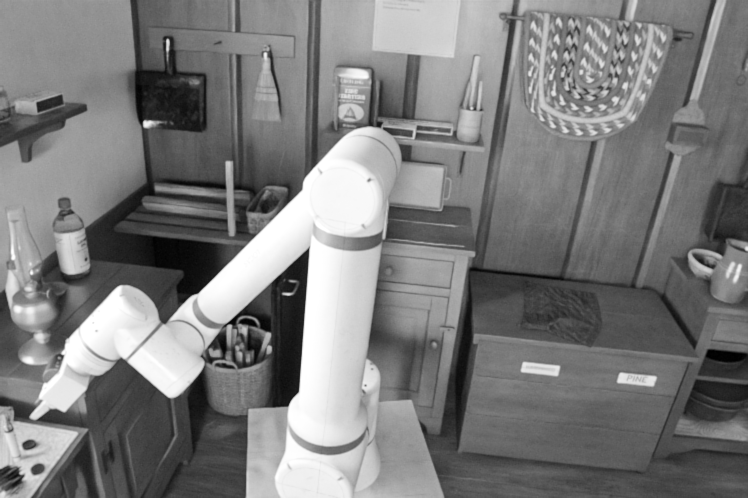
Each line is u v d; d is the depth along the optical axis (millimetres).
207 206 2212
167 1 2141
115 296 1121
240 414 2413
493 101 2175
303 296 2438
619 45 1928
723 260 2022
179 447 2042
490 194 2340
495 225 2389
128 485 1671
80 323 1564
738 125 2109
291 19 2125
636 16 1991
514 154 2253
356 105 2109
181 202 2226
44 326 1371
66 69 1816
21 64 1602
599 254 2394
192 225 2180
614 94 2000
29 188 1703
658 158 2196
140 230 2116
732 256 1984
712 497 2164
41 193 1764
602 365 2036
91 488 1510
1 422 1310
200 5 2136
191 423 2356
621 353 1985
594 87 1998
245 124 2318
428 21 2073
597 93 2005
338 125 2147
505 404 2154
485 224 2399
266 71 2136
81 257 1751
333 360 1014
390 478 1423
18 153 1636
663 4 1964
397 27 2093
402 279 2097
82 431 1318
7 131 1358
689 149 2160
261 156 2369
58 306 1399
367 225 875
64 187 1881
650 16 1986
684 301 2232
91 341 1116
